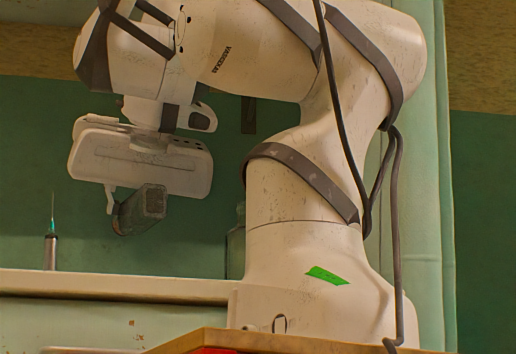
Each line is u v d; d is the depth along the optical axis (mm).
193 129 2104
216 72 1451
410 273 1890
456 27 2471
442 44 2013
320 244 1392
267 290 1370
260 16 1442
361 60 1469
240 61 1443
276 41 1444
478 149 2416
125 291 1753
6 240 2213
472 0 2492
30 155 2258
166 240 2263
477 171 2404
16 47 2302
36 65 2301
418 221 1908
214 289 1776
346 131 1442
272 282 1369
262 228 1417
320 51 1459
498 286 2354
